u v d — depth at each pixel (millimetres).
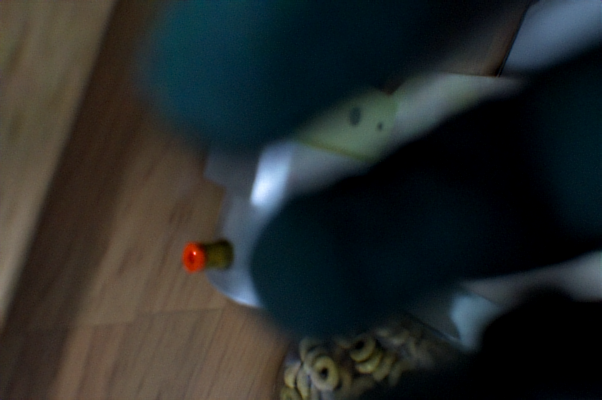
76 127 95
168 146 115
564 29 265
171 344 142
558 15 270
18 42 68
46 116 75
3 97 69
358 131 118
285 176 101
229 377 174
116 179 107
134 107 104
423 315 289
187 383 155
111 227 111
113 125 102
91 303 114
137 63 101
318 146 107
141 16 98
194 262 109
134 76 101
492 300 171
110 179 106
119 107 101
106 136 101
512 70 283
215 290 149
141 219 117
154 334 135
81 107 95
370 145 126
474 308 266
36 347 106
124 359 129
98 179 103
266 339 185
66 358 114
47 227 98
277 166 101
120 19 95
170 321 138
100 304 116
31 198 78
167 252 127
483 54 260
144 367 136
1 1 65
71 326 112
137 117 106
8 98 70
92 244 108
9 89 70
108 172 105
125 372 131
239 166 108
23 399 108
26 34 69
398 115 182
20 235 79
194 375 157
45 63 72
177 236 128
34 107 73
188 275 137
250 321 172
